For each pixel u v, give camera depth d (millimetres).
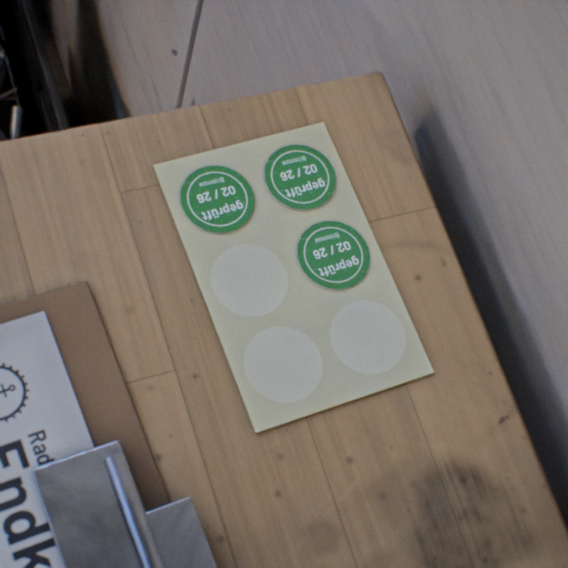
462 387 451
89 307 430
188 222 454
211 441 423
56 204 447
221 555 408
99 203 451
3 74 1196
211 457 421
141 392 425
